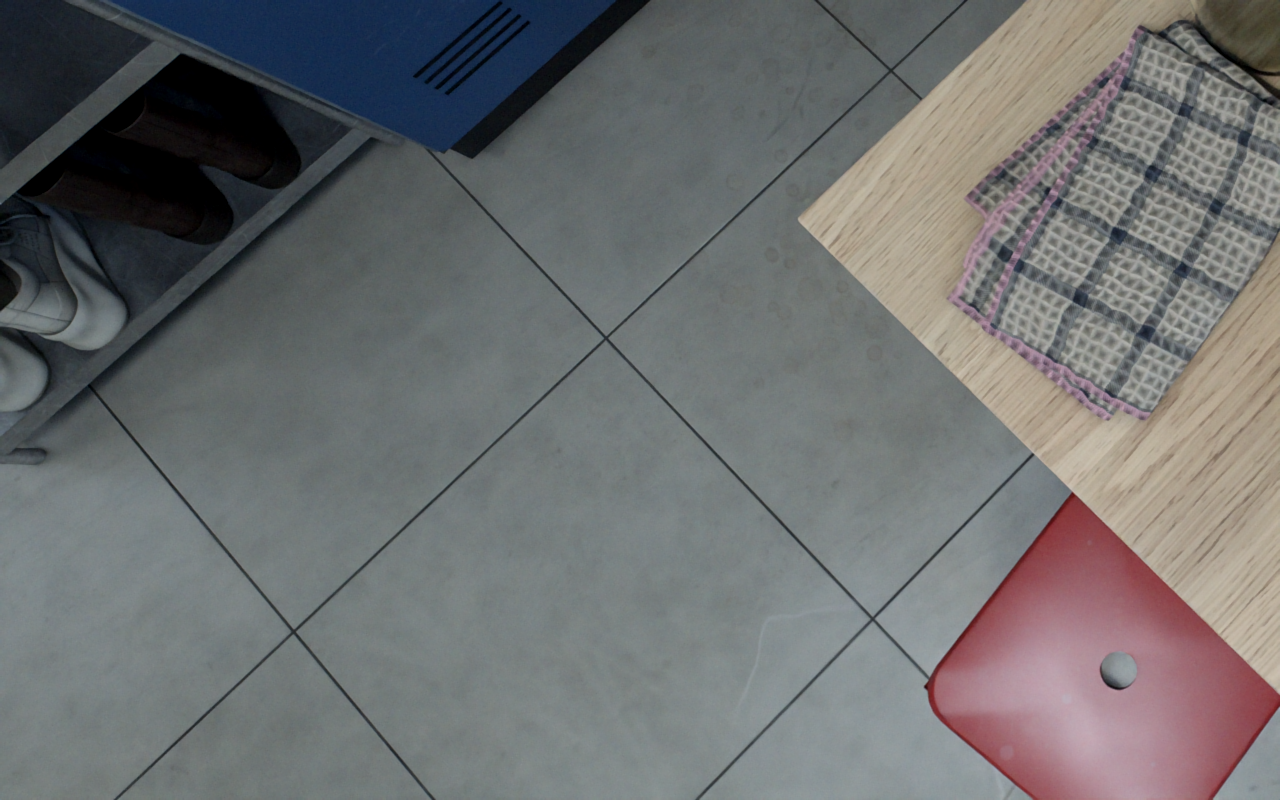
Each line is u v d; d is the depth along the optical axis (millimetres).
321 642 1220
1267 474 510
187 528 1248
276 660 1216
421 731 1199
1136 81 525
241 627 1224
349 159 1337
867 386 1270
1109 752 756
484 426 1267
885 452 1254
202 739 1200
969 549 1231
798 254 1304
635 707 1201
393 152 1338
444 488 1253
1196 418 515
